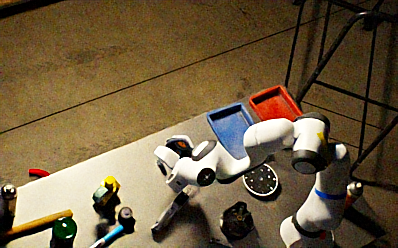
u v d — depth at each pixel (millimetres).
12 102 3961
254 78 4446
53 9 4339
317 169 2412
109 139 3992
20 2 4083
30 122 3931
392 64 4782
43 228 2737
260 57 4540
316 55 4661
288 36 4684
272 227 2974
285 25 4725
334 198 2585
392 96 4643
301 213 2820
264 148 2480
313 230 2829
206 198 2967
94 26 4349
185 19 4547
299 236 2877
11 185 2591
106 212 2830
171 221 2878
